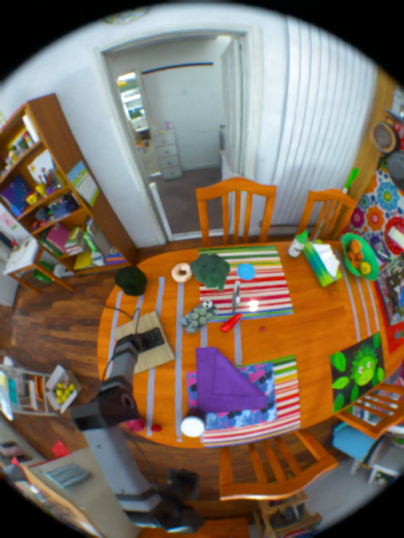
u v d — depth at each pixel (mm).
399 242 554
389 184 487
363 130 421
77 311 1503
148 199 1223
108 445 131
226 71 563
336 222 1270
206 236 857
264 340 577
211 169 2466
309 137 643
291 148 755
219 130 1777
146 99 1222
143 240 1692
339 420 750
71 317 1476
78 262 1590
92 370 1216
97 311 1486
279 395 472
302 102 422
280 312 617
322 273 617
